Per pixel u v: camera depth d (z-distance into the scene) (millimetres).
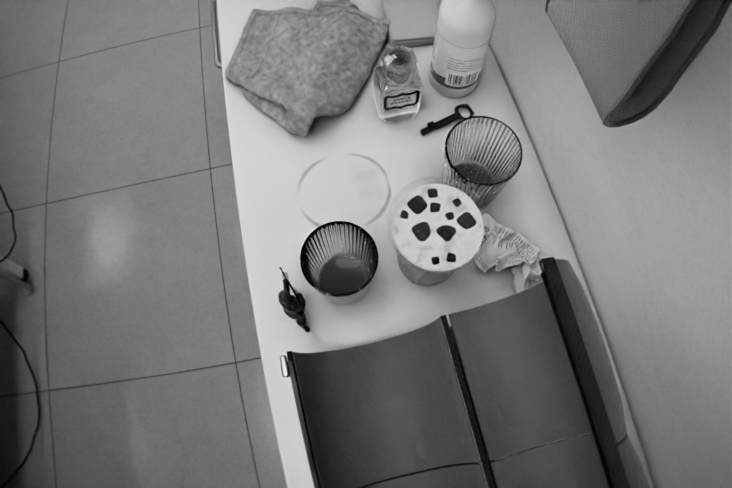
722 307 368
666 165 420
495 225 625
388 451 503
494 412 458
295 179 657
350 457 487
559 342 453
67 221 1511
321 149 678
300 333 569
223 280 1450
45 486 1143
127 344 1348
